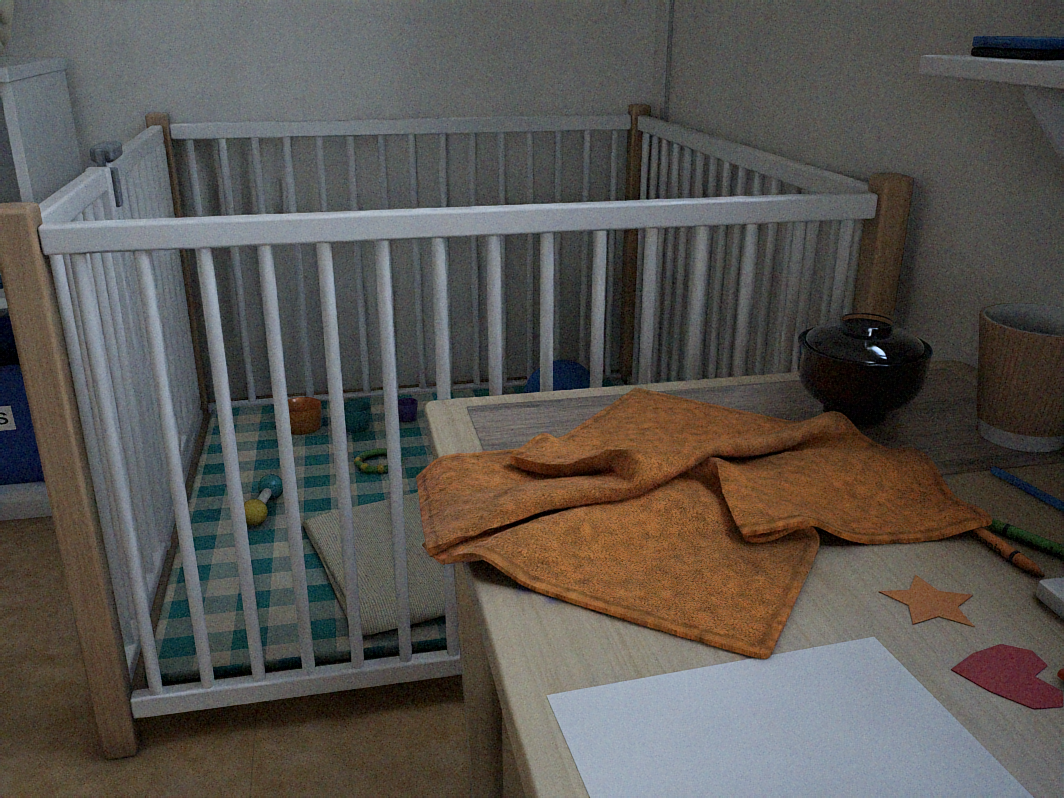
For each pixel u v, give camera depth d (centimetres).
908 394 85.3
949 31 106.8
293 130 186.2
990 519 69.6
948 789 47.2
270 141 190.9
